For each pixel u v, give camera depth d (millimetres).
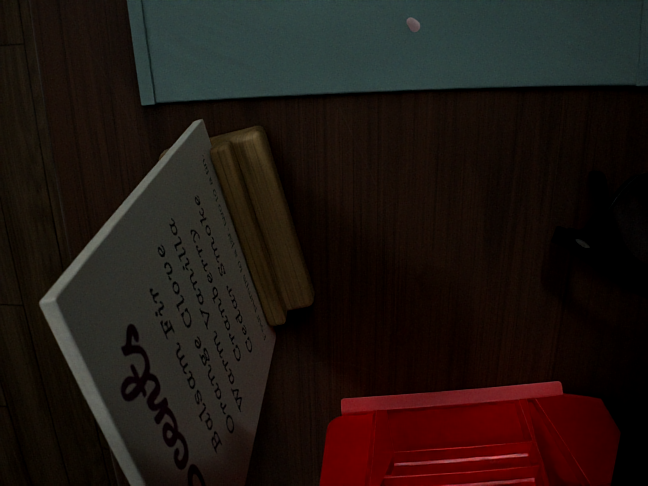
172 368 182
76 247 302
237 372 235
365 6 250
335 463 295
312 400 326
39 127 1255
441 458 287
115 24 261
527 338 304
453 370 313
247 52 260
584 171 272
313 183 282
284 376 321
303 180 282
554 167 272
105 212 294
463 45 253
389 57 257
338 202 285
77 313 141
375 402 321
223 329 231
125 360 157
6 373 1494
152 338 174
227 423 214
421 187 279
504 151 271
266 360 274
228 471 204
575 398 306
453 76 258
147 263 182
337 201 284
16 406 1531
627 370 308
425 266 293
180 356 190
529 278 292
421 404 318
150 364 170
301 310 306
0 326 1443
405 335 308
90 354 142
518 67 254
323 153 277
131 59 266
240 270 266
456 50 254
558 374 311
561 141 267
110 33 263
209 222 242
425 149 273
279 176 282
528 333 303
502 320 301
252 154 266
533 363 309
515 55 253
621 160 268
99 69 269
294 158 278
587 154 269
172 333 188
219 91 266
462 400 316
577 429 283
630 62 250
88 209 294
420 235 288
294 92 264
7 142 1271
